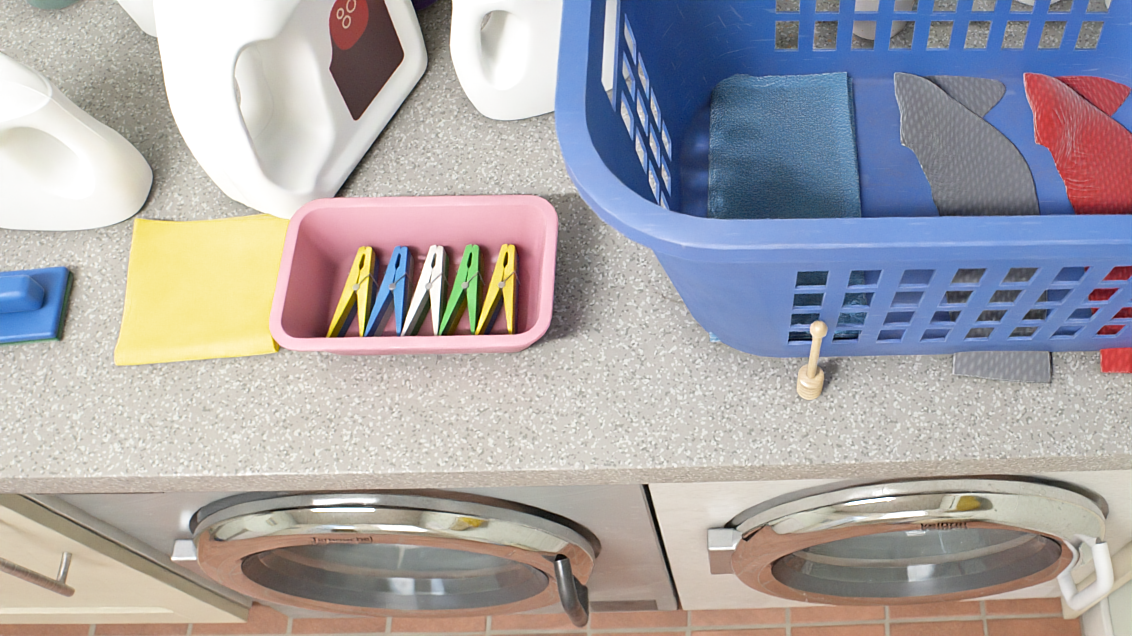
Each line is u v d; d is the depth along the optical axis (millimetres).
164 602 1344
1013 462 826
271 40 795
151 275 854
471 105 948
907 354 847
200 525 1093
